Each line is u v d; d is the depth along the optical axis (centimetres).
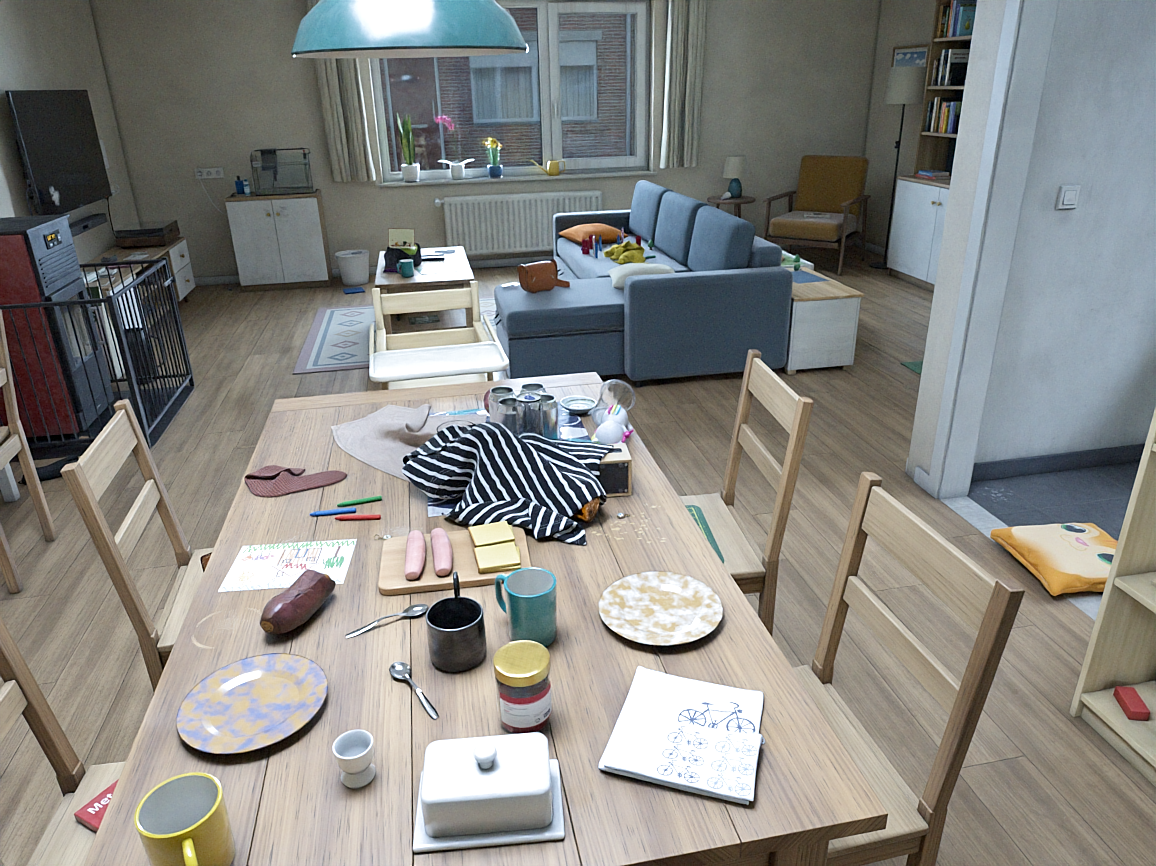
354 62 636.7
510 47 125.0
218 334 553.8
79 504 155.6
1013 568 271.4
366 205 696.5
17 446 282.4
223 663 119.8
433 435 188.3
